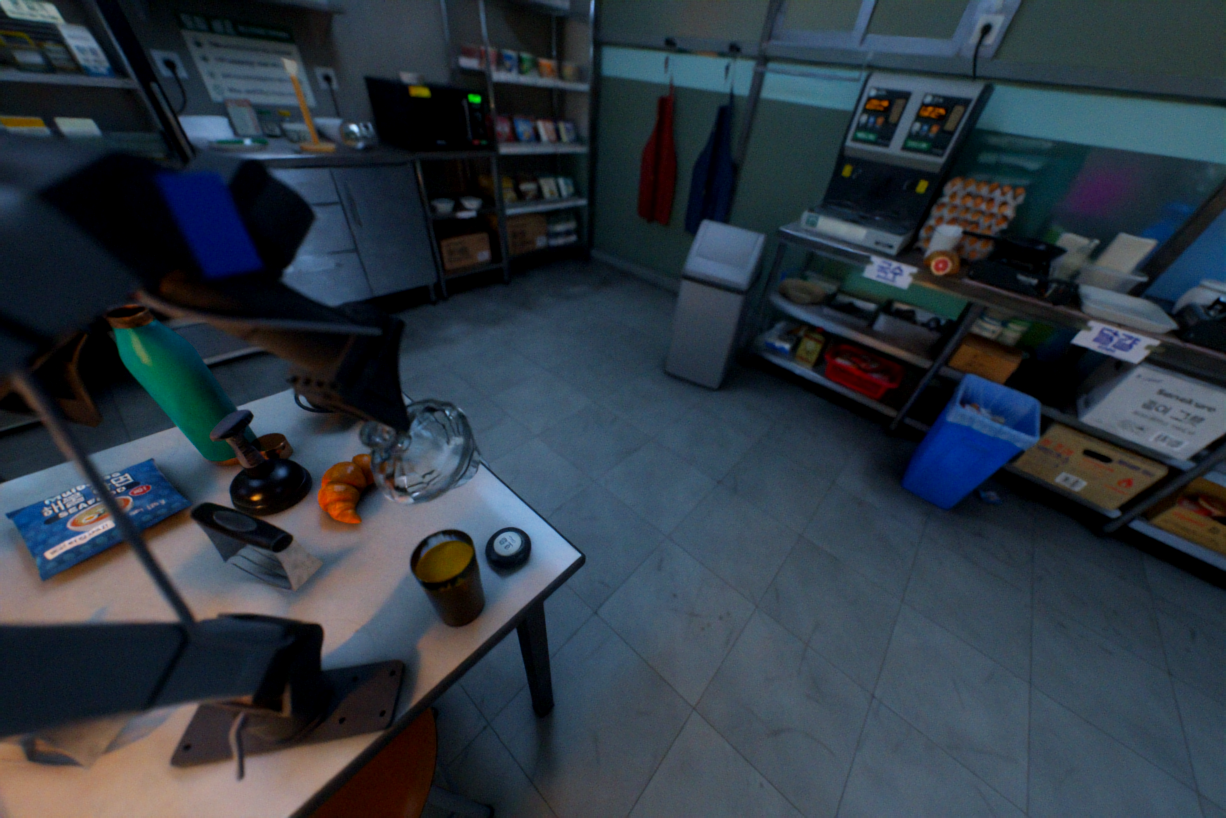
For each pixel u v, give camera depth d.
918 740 1.137
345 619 0.520
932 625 1.404
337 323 0.351
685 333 2.223
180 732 0.420
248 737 0.415
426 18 2.405
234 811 0.383
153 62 1.779
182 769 0.400
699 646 1.263
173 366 0.560
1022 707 1.234
